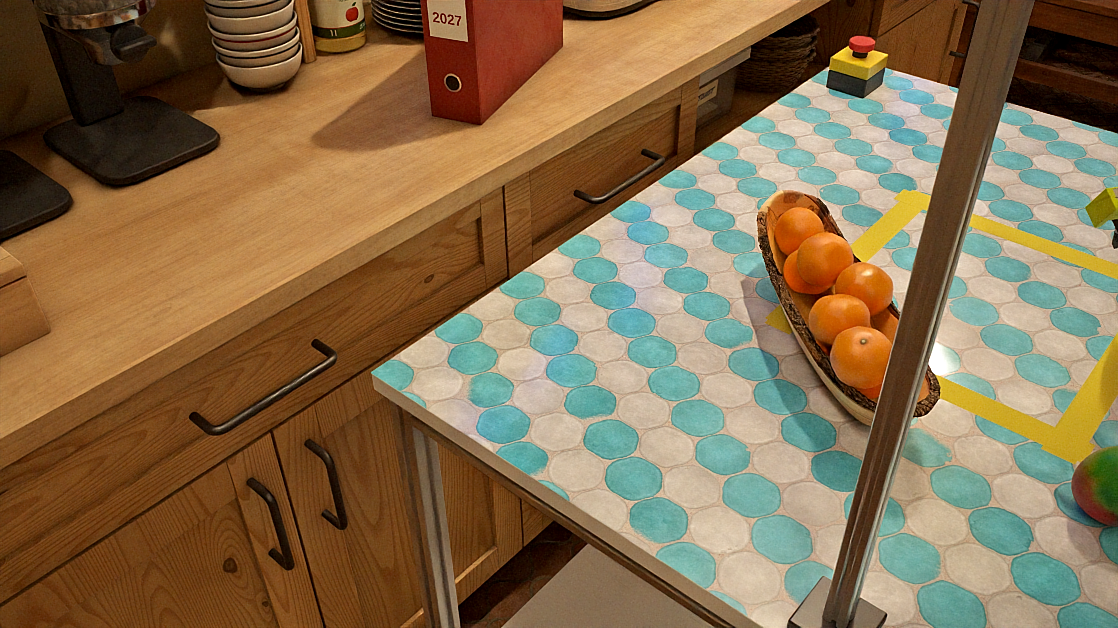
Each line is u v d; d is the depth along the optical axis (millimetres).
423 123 1302
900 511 902
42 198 1131
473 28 1212
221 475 1103
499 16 1269
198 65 1456
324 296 1112
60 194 1138
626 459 958
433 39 1245
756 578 846
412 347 1098
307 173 1201
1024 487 923
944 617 813
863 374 903
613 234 1274
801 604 811
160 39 1395
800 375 1052
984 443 969
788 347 1089
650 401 1023
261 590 1249
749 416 1004
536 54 1410
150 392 982
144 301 999
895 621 810
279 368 1115
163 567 1103
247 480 1137
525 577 1809
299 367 1139
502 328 1122
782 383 1043
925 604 823
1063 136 1468
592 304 1156
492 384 1047
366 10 1627
